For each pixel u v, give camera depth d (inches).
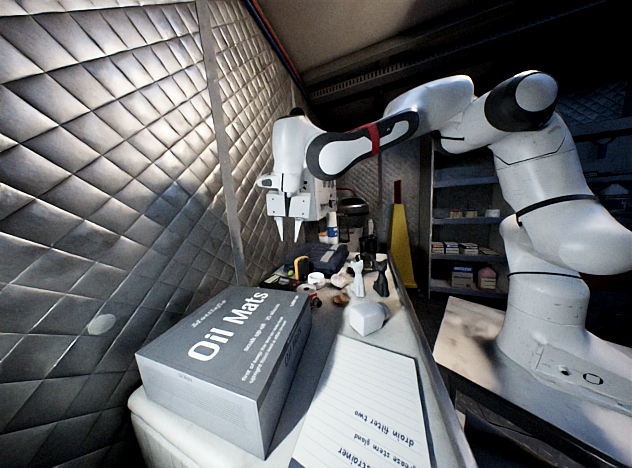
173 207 14.74
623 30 39.29
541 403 13.40
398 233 69.70
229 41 21.47
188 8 16.51
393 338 13.83
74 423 9.55
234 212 21.36
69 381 9.43
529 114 11.64
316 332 15.12
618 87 50.52
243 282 22.54
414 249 78.49
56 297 9.12
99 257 10.61
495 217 55.50
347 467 7.28
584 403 13.18
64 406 9.26
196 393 8.83
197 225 16.76
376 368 11.29
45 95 8.97
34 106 8.66
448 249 64.19
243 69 23.83
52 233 9.06
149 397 10.75
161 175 13.94
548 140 13.23
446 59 38.01
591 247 11.40
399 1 29.32
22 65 8.39
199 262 16.85
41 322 8.68
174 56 15.16
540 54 44.62
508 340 17.38
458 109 14.46
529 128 12.62
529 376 15.31
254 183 25.45
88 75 10.39
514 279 16.74
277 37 33.65
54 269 9.08
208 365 9.24
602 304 43.18
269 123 29.91
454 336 20.05
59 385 9.13
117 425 11.15
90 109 10.43
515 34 33.06
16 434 8.00
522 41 36.44
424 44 38.48
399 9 30.61
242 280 22.37
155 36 13.81
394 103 14.47
